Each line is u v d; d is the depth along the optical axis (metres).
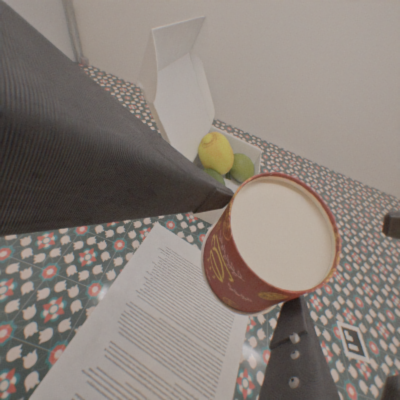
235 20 0.459
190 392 0.220
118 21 0.521
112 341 0.228
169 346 0.240
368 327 0.333
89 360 0.213
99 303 0.247
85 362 0.212
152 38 0.199
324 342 0.297
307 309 0.072
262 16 0.443
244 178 0.435
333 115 0.539
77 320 0.231
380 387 0.280
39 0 0.456
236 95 0.569
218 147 0.359
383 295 0.384
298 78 0.503
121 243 0.302
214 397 0.224
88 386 0.202
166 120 0.295
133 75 0.607
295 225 0.077
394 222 0.084
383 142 0.553
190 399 0.217
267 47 0.477
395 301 0.384
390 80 0.461
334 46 0.446
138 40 0.539
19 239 0.266
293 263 0.070
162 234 0.331
